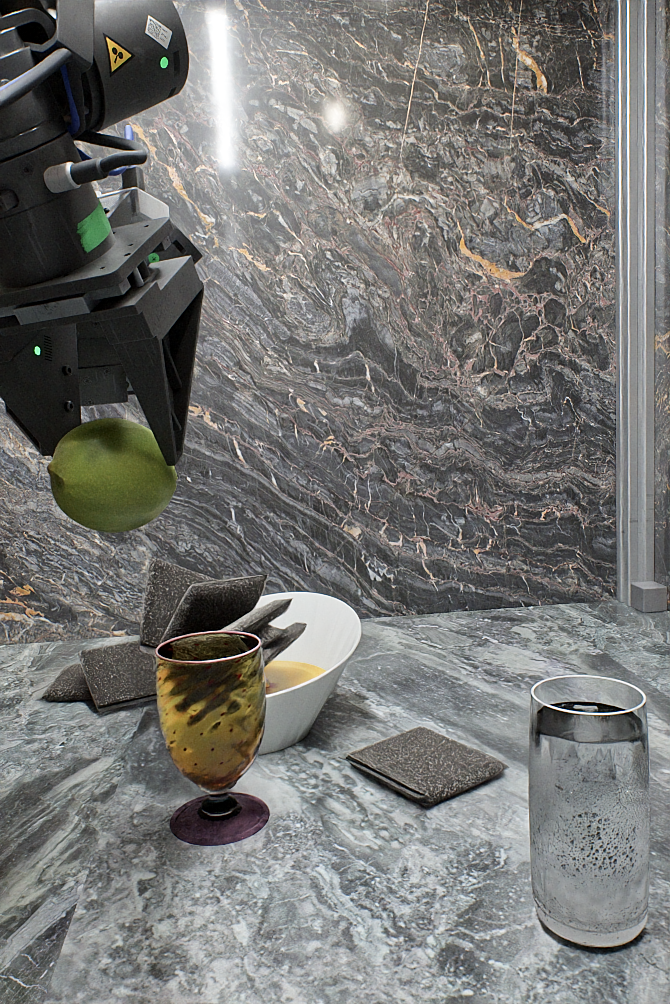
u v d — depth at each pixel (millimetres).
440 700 828
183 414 434
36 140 350
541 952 443
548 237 1137
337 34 1075
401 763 653
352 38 1078
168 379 432
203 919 486
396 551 1166
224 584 740
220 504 1130
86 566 1120
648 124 1094
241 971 439
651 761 668
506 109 1110
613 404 1175
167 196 1075
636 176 1100
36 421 432
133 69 375
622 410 1162
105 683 860
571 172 1130
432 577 1176
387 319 1126
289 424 1128
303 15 1068
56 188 358
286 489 1138
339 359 1125
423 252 1120
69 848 578
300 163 1089
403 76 1090
